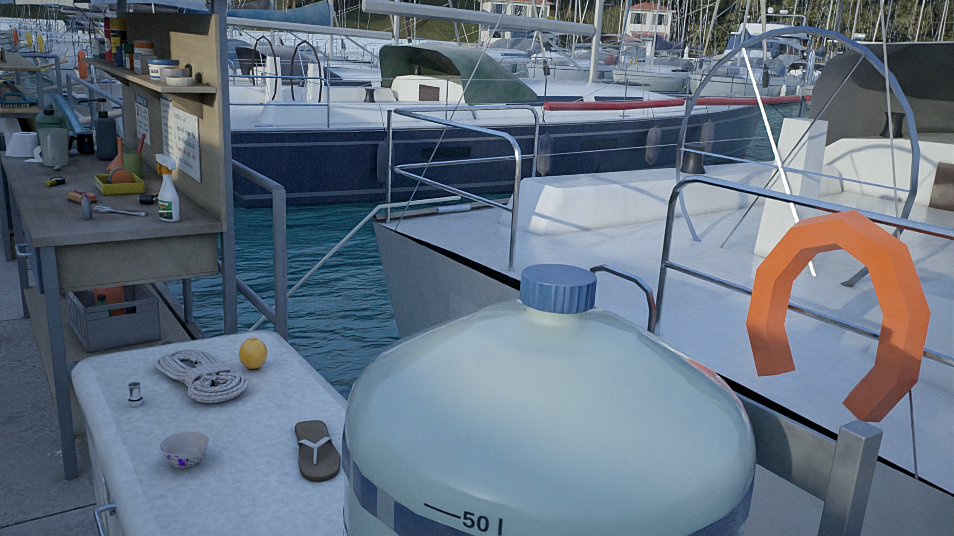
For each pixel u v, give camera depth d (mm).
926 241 4265
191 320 3947
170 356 2137
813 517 2314
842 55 5311
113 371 2082
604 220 4295
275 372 2132
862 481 670
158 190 3135
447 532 576
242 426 1836
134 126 3849
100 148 3687
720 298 3161
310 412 1922
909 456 2055
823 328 2897
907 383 1930
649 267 3540
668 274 3441
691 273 2557
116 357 2168
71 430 2606
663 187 4520
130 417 1847
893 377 1923
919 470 1993
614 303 3027
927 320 1894
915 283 1899
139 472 1626
